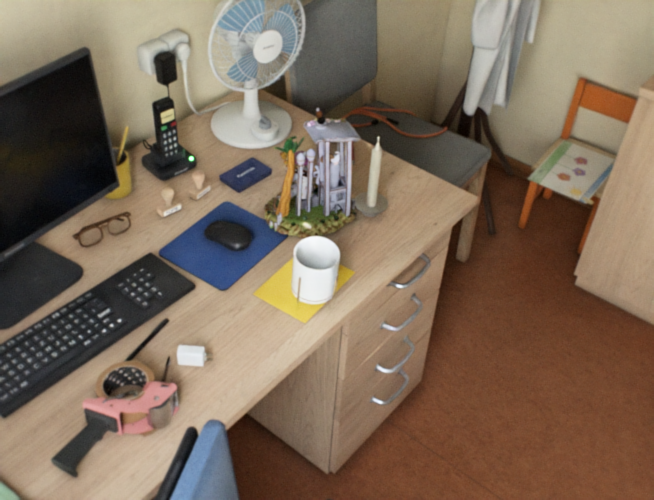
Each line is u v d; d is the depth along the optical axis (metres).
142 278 1.656
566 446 2.314
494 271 2.832
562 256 2.904
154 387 1.406
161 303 1.613
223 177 1.922
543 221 3.044
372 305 1.831
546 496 2.195
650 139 2.295
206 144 2.044
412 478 2.215
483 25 2.491
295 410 2.134
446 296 2.732
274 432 2.281
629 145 2.345
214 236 1.750
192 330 1.585
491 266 2.850
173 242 1.764
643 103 2.255
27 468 1.352
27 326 1.577
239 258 1.735
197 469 1.104
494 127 3.237
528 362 2.534
